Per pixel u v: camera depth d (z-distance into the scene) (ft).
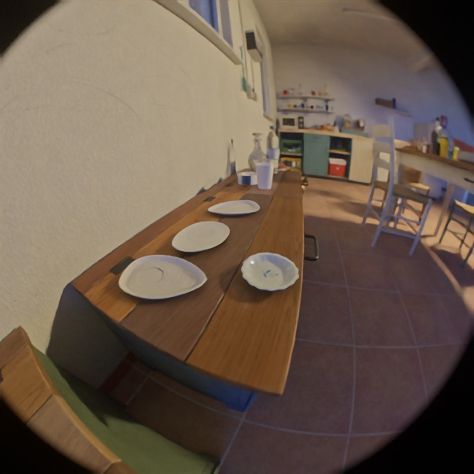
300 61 7.816
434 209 5.060
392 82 5.532
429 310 1.465
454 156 1.750
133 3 0.724
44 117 0.658
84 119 0.941
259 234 1.438
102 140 1.142
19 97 0.443
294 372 1.503
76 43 0.583
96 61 0.809
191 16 1.319
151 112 1.535
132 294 0.863
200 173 2.652
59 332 0.892
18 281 0.645
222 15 2.465
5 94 0.350
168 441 0.729
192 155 2.375
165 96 1.641
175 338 0.678
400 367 1.023
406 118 6.196
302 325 2.073
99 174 1.195
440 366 0.660
